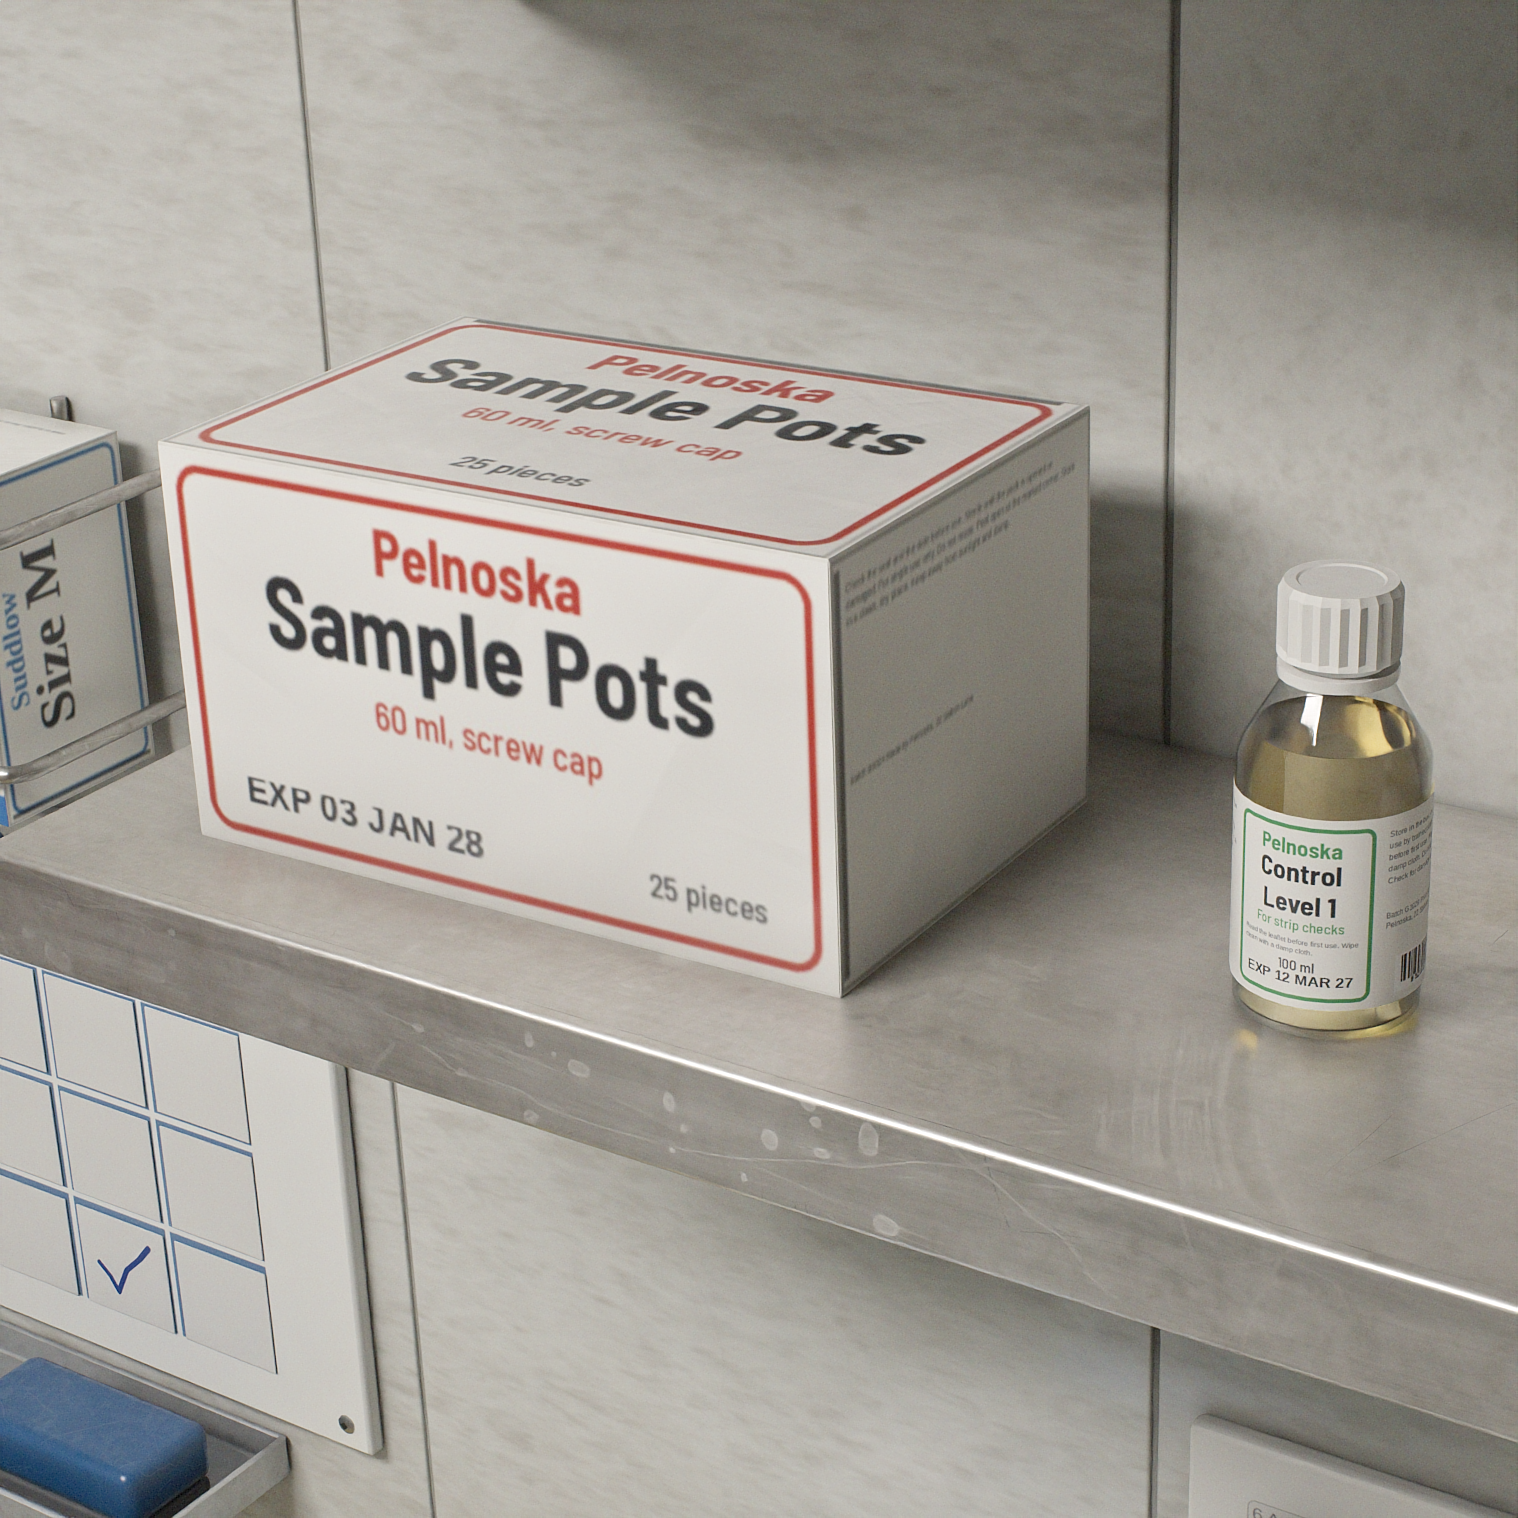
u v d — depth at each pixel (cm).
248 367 105.2
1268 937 73.0
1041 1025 74.9
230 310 104.7
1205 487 86.4
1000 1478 103.5
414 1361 118.3
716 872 77.1
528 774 79.1
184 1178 120.6
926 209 88.3
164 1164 121.0
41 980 121.5
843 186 89.6
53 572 107.1
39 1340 130.8
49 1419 122.4
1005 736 81.2
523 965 78.6
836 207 89.9
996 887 81.7
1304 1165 68.7
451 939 80.1
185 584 83.3
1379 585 70.9
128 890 82.9
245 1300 121.1
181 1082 118.7
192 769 90.5
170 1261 123.1
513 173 96.0
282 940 80.1
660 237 93.8
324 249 101.4
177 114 103.0
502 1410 116.4
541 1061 76.2
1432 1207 66.9
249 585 82.0
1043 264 86.8
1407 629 84.5
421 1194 114.7
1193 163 83.2
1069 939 78.9
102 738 108.3
